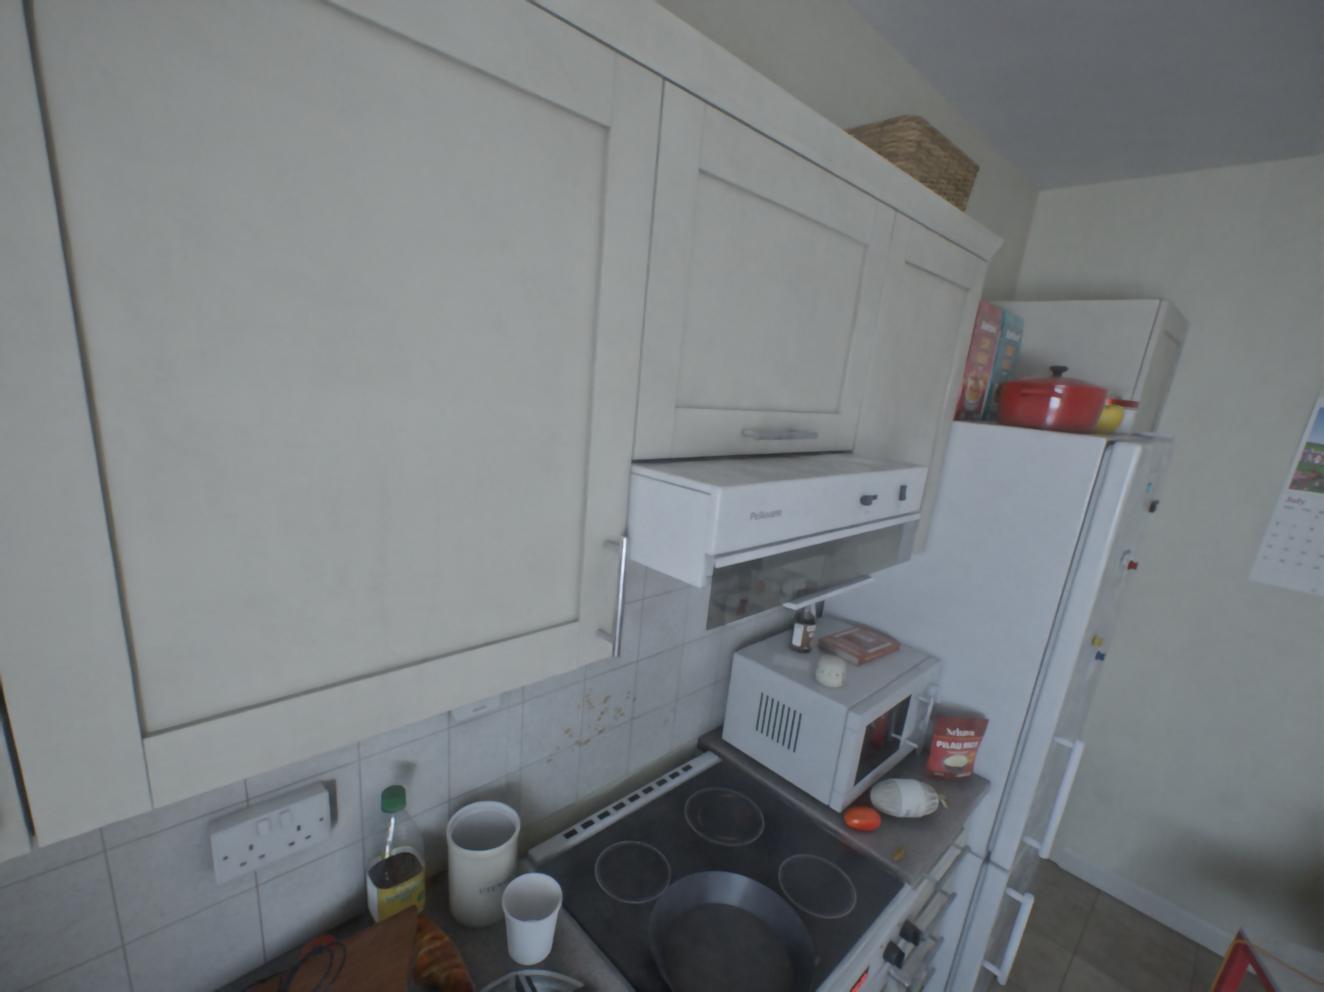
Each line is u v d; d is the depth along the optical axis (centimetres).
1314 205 180.7
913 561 163.4
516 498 69.2
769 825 133.8
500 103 56.7
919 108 158.7
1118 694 231.3
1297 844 200.3
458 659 68.5
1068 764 145.4
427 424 59.8
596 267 68.6
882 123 112.6
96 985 77.7
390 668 63.8
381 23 48.0
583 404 72.3
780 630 177.8
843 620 181.2
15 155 36.9
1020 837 152.8
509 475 67.7
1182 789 220.6
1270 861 205.7
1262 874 207.6
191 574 49.4
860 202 99.6
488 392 63.4
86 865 73.6
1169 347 189.4
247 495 50.7
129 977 80.2
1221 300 197.7
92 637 45.4
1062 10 124.8
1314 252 181.9
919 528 154.5
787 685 142.4
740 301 86.8
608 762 138.2
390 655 63.4
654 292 74.3
